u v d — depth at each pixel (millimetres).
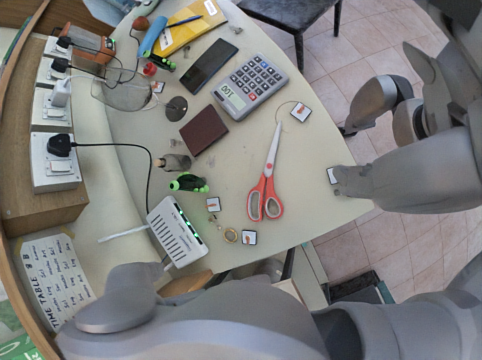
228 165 404
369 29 762
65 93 222
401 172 78
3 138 128
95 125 479
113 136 528
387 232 922
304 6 531
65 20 287
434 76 57
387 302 625
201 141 403
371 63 822
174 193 460
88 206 374
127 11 745
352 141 950
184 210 455
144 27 425
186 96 420
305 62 970
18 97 156
